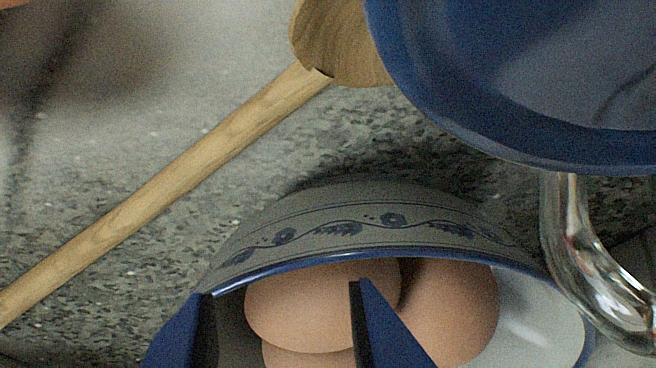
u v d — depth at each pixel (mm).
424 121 351
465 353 367
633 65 190
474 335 363
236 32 310
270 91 315
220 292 314
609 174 211
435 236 316
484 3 174
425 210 333
